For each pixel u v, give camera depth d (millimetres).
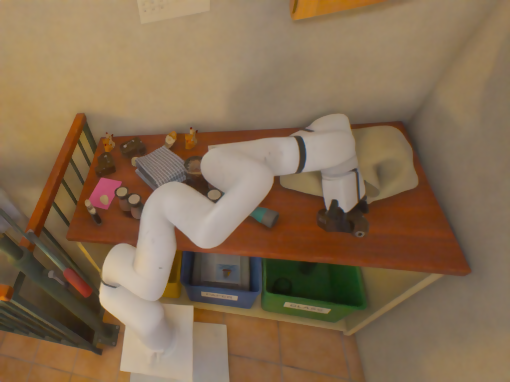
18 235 2253
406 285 941
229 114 1167
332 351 1360
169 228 634
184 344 922
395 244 819
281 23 878
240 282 1519
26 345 1769
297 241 892
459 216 816
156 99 1189
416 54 876
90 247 1316
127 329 996
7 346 1798
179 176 1098
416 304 968
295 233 908
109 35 1022
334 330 1402
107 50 1068
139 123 1311
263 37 918
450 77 876
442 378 873
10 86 1308
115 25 990
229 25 912
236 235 957
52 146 1577
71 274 615
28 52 1149
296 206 957
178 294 1576
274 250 896
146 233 620
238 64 1001
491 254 730
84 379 1575
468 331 788
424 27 825
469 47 826
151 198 637
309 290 1464
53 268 2736
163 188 640
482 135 765
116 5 940
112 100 1244
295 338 1423
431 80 923
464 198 803
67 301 1176
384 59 900
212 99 1131
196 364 1462
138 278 661
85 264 2915
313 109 1070
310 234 894
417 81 931
